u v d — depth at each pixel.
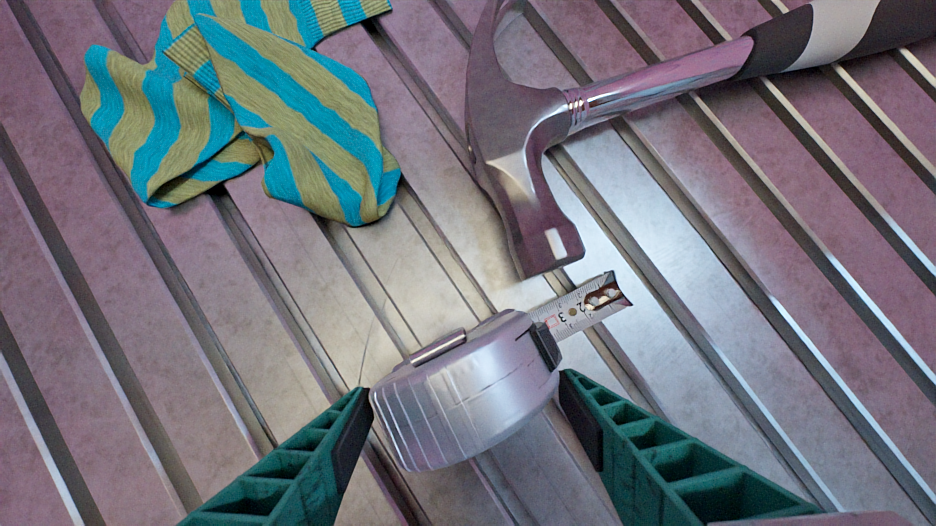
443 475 0.144
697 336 0.161
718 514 0.062
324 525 0.078
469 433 0.085
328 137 0.157
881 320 0.158
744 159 0.170
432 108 0.183
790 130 0.178
